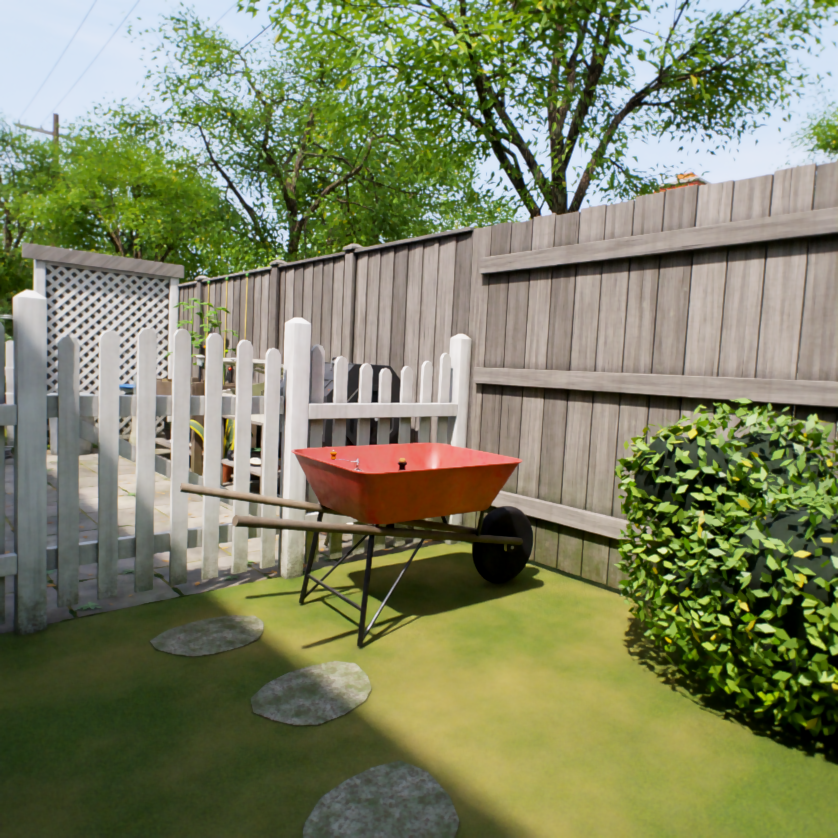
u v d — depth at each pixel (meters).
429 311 3.780
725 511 1.776
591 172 6.920
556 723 1.770
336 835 1.305
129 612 2.395
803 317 2.244
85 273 6.329
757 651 1.595
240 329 5.782
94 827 1.301
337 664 2.049
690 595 1.902
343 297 4.489
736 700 1.872
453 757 1.592
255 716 1.734
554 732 1.725
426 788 1.464
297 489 2.838
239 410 2.657
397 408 3.182
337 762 1.550
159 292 6.826
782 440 1.907
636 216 2.732
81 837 1.272
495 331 3.369
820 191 2.197
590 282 2.914
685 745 1.692
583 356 2.949
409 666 2.067
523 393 3.229
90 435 2.301
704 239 2.470
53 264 6.127
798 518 1.605
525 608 2.625
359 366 3.439
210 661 2.037
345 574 2.946
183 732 1.645
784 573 1.556
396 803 1.409
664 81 6.934
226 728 1.672
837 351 2.165
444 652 2.181
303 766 1.529
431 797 1.434
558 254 3.002
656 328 2.670
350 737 1.657
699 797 1.483
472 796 1.450
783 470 1.909
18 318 2.076
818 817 1.433
